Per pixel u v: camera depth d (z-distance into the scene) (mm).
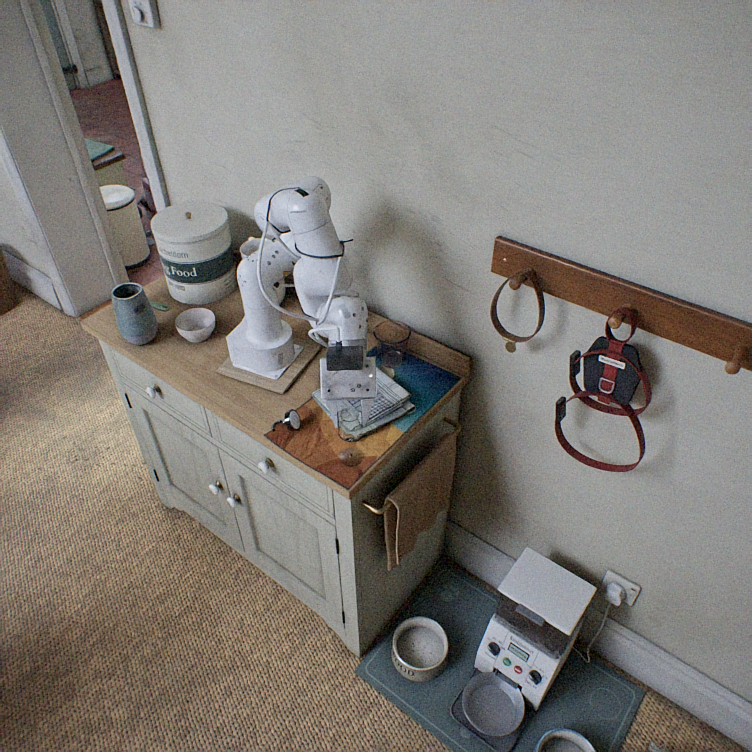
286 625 1919
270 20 1363
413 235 1442
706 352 1135
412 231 1437
